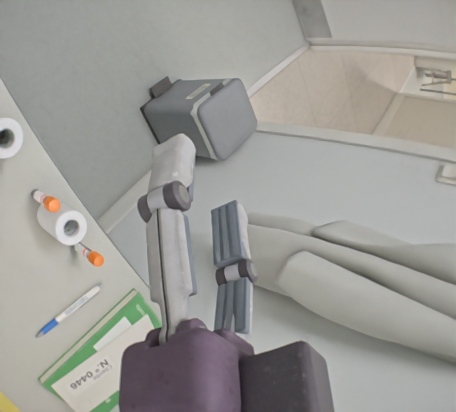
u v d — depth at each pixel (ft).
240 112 4.254
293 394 0.275
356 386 2.031
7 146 1.136
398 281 2.032
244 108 4.289
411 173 3.242
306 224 2.859
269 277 2.667
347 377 2.105
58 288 1.630
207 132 4.013
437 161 3.218
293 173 3.880
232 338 0.359
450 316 1.809
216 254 0.567
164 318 0.353
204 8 4.912
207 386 0.271
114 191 4.599
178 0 4.545
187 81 4.658
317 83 7.599
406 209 2.955
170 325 0.345
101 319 1.851
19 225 1.426
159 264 0.385
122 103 4.380
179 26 4.689
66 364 1.659
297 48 6.804
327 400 0.292
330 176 3.637
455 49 5.011
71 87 3.815
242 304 0.486
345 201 3.307
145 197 0.435
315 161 3.902
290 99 6.967
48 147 3.793
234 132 4.255
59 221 1.327
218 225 0.605
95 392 1.826
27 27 3.187
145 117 4.635
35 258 1.513
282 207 3.552
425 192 3.003
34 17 3.205
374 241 2.435
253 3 5.622
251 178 4.070
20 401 1.516
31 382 1.564
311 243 2.488
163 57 4.645
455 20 4.491
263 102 6.382
